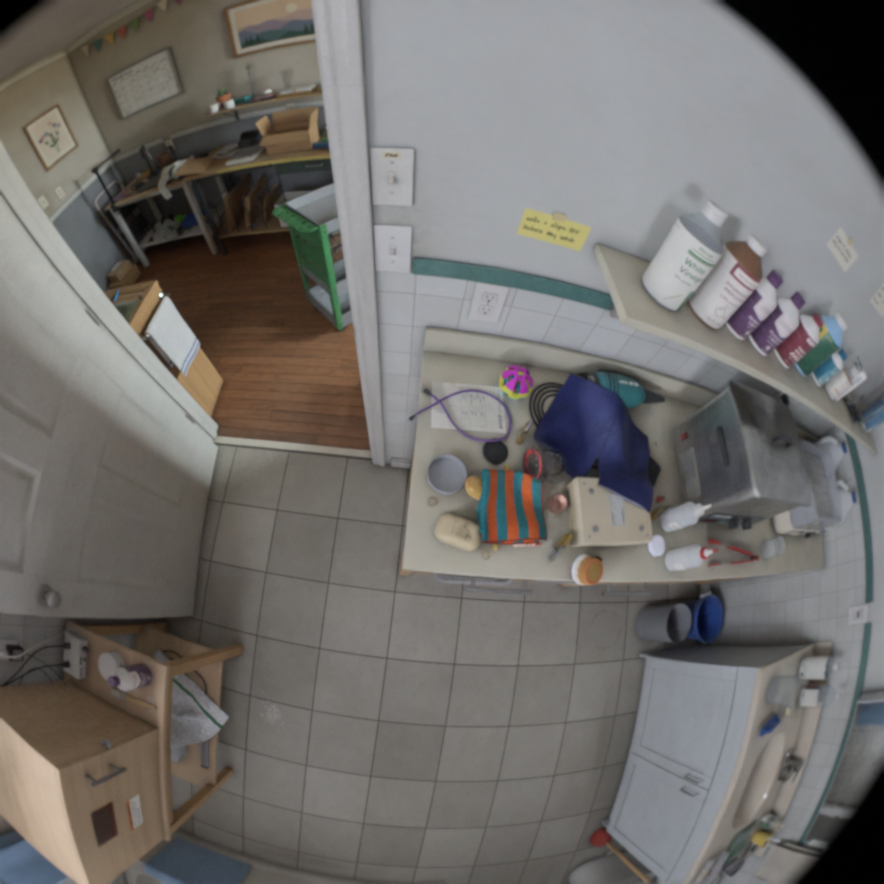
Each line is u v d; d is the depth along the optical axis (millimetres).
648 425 796
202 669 1237
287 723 1347
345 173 443
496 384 839
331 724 1347
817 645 509
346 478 1721
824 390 392
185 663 971
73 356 754
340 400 1862
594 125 278
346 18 177
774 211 217
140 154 1677
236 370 1957
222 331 2070
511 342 788
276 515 1672
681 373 737
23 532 604
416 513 742
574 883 817
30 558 616
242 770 1252
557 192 416
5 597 507
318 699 1387
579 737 1255
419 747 1300
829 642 444
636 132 257
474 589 765
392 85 292
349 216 529
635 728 1222
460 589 1537
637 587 1485
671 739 895
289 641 1477
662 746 928
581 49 164
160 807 663
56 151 1032
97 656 843
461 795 1199
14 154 691
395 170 434
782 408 505
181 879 684
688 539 691
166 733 813
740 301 337
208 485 1696
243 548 1621
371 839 1120
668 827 604
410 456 1613
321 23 185
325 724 1347
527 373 776
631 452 746
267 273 2240
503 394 830
